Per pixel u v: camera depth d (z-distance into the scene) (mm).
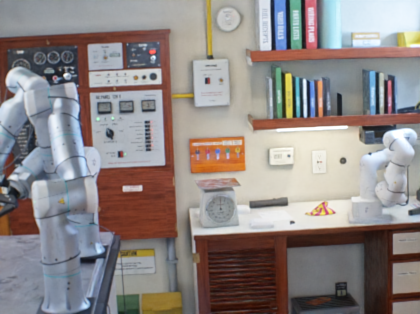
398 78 4573
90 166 3497
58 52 4214
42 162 3258
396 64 4560
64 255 2848
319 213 4306
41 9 4275
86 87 4264
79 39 4222
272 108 4303
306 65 4499
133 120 4317
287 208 4471
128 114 4309
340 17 4343
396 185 4001
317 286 4695
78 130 2994
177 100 4440
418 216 4234
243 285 4094
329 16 4301
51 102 3044
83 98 4271
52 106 3049
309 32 4261
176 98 4437
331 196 4626
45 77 4221
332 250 4674
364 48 4285
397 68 4564
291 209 4448
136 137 4331
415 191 4683
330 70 4519
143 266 4549
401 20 4526
